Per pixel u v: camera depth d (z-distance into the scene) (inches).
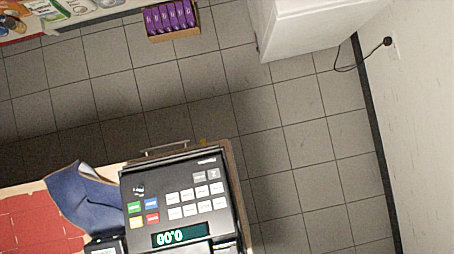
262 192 77.17
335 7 46.30
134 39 77.17
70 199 41.49
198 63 77.17
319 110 77.17
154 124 77.17
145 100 77.17
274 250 77.17
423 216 61.01
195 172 36.33
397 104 62.70
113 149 77.17
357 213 77.17
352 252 77.17
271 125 77.17
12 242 41.62
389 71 62.92
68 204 41.55
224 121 77.17
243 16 77.17
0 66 77.17
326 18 50.69
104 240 38.07
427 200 58.48
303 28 53.54
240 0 77.17
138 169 37.80
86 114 77.17
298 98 77.17
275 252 77.17
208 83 77.17
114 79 77.17
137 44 77.17
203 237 34.54
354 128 77.17
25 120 77.17
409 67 55.48
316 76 77.17
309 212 77.17
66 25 72.40
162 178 36.37
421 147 57.21
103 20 76.06
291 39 59.11
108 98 77.17
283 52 68.79
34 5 62.88
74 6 66.18
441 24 44.16
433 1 44.62
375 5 48.96
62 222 41.62
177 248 34.46
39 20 71.66
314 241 77.17
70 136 77.17
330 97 77.17
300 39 60.71
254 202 77.17
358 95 77.17
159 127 77.17
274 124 77.17
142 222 35.24
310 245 77.17
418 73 53.12
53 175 41.79
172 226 35.00
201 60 77.17
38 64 77.17
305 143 77.17
